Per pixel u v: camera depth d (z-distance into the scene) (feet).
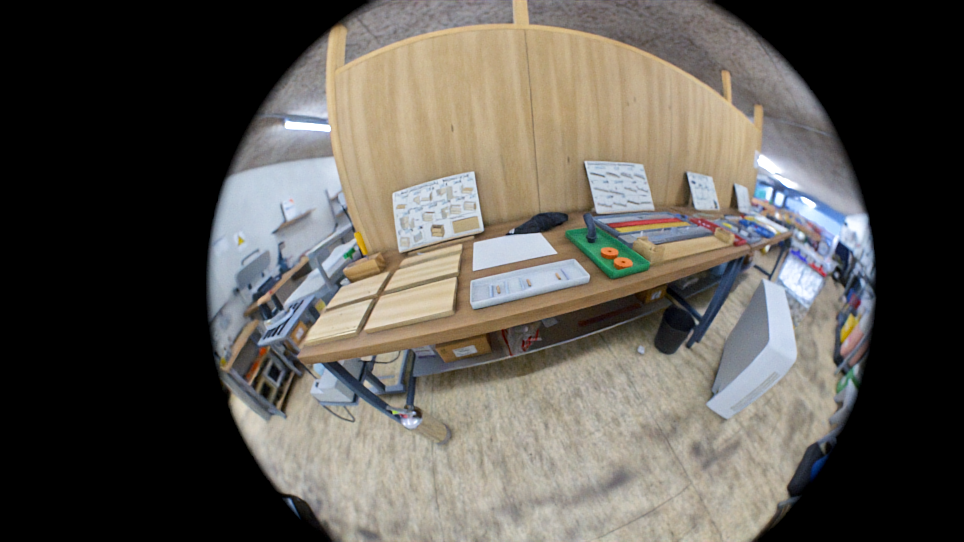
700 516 1.037
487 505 1.801
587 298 1.536
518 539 1.331
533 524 1.557
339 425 2.387
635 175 3.218
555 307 1.488
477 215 2.723
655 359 3.836
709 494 1.297
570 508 1.756
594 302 1.587
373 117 1.587
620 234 2.358
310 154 3.999
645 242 1.913
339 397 1.788
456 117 2.091
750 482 1.043
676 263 1.829
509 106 2.205
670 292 4.723
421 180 2.470
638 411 2.976
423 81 1.558
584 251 2.058
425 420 2.232
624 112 2.582
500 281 1.741
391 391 3.291
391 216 2.590
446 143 2.281
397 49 1.007
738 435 1.915
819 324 2.758
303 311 1.404
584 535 1.338
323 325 1.274
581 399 3.356
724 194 4.343
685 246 2.076
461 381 3.782
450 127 2.155
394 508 1.379
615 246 2.173
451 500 1.790
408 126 1.914
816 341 2.392
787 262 3.162
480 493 1.966
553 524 1.547
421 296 1.574
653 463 2.127
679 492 1.558
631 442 2.529
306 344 1.067
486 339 3.338
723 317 4.438
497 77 1.861
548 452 2.583
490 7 1.183
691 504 1.294
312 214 5.356
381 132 1.790
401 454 2.310
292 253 4.177
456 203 2.630
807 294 2.471
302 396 2.577
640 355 3.989
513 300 1.528
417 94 1.658
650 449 2.344
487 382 3.771
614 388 3.452
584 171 3.138
